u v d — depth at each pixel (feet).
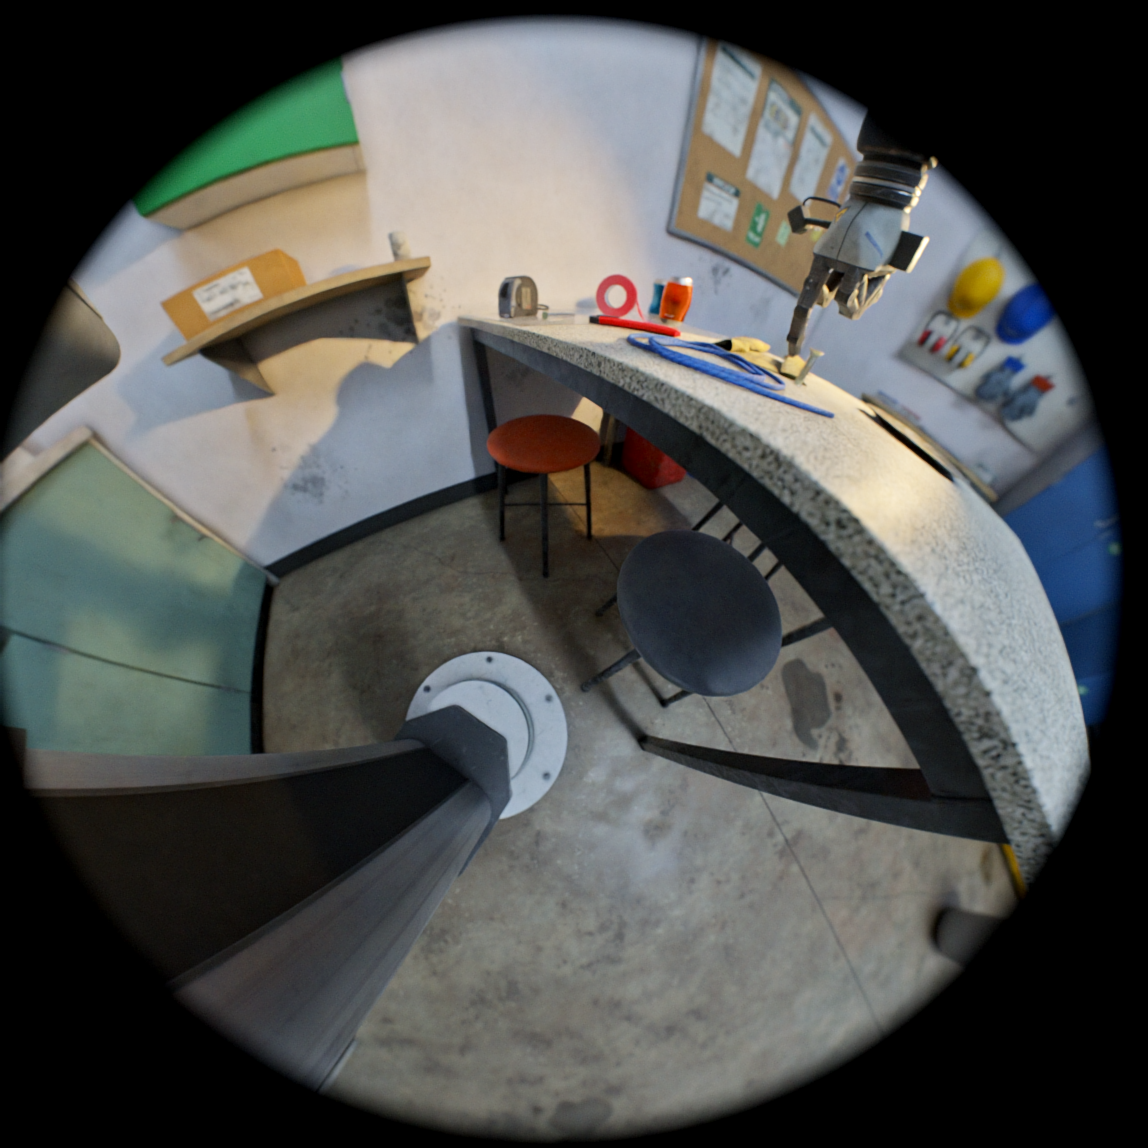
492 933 1.144
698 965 0.893
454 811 1.028
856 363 2.648
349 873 0.388
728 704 2.214
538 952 1.062
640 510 3.642
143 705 0.741
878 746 1.730
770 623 1.111
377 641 2.523
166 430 0.963
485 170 0.774
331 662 2.354
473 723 1.719
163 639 1.064
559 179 0.938
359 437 2.245
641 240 1.525
